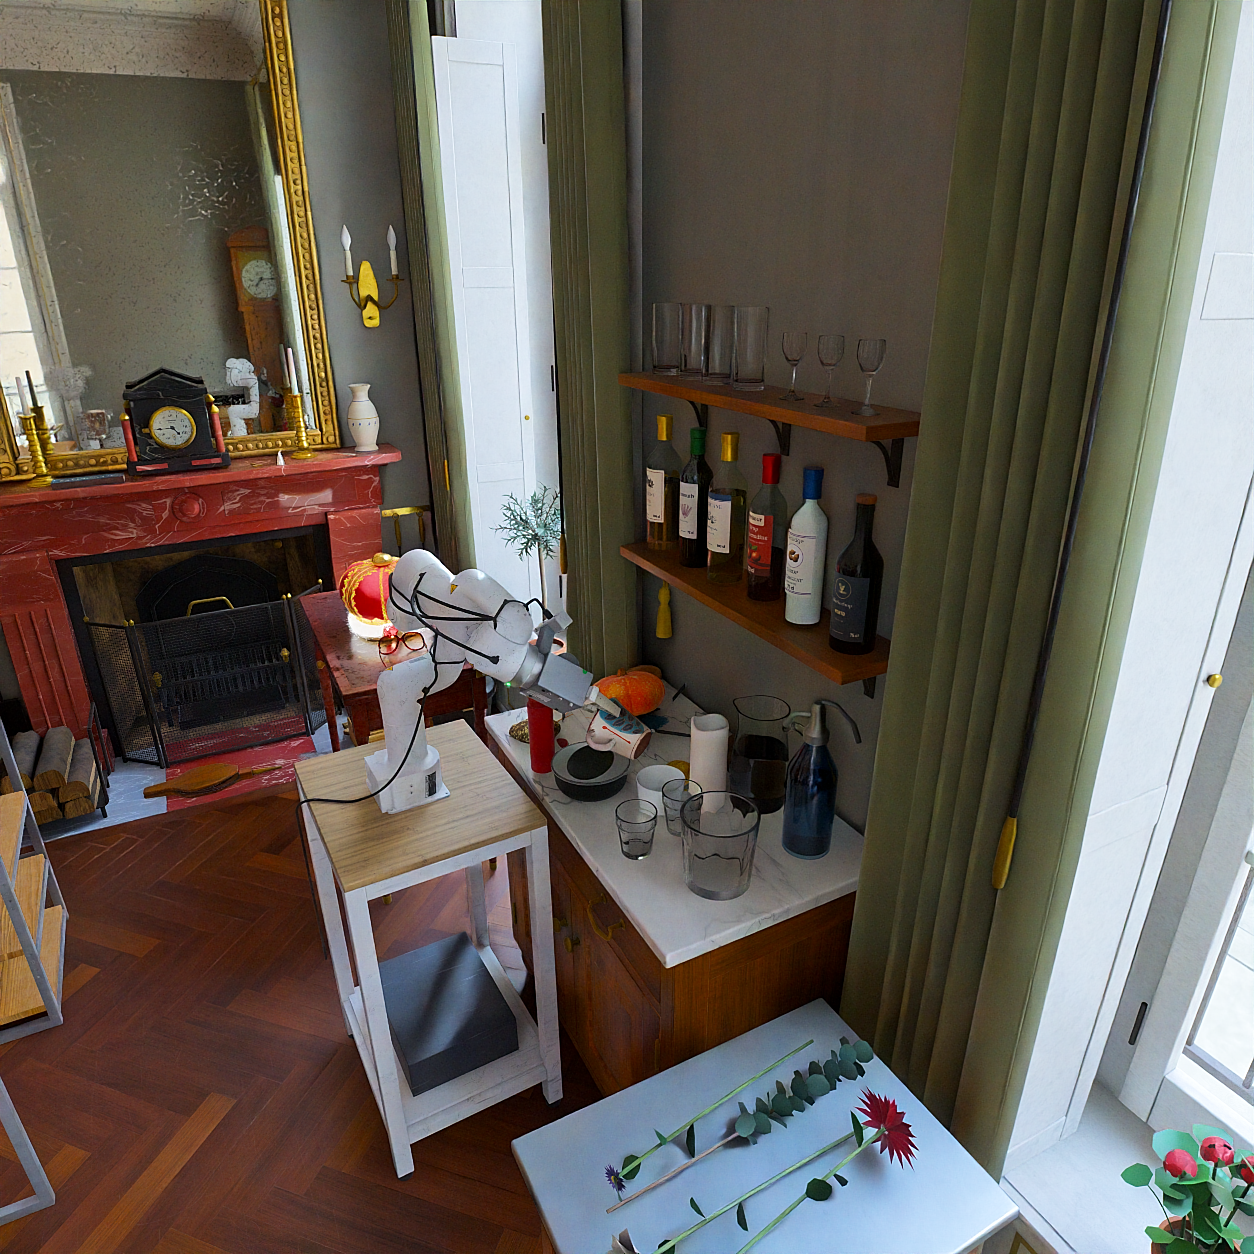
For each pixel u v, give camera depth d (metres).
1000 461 1.051
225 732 3.402
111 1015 2.204
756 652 1.900
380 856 1.549
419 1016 1.907
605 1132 1.146
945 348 1.077
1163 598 1.059
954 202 1.008
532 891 1.717
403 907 2.602
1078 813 1.081
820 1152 1.099
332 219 3.139
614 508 2.082
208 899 2.630
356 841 1.591
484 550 3.461
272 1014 2.216
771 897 1.469
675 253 1.887
